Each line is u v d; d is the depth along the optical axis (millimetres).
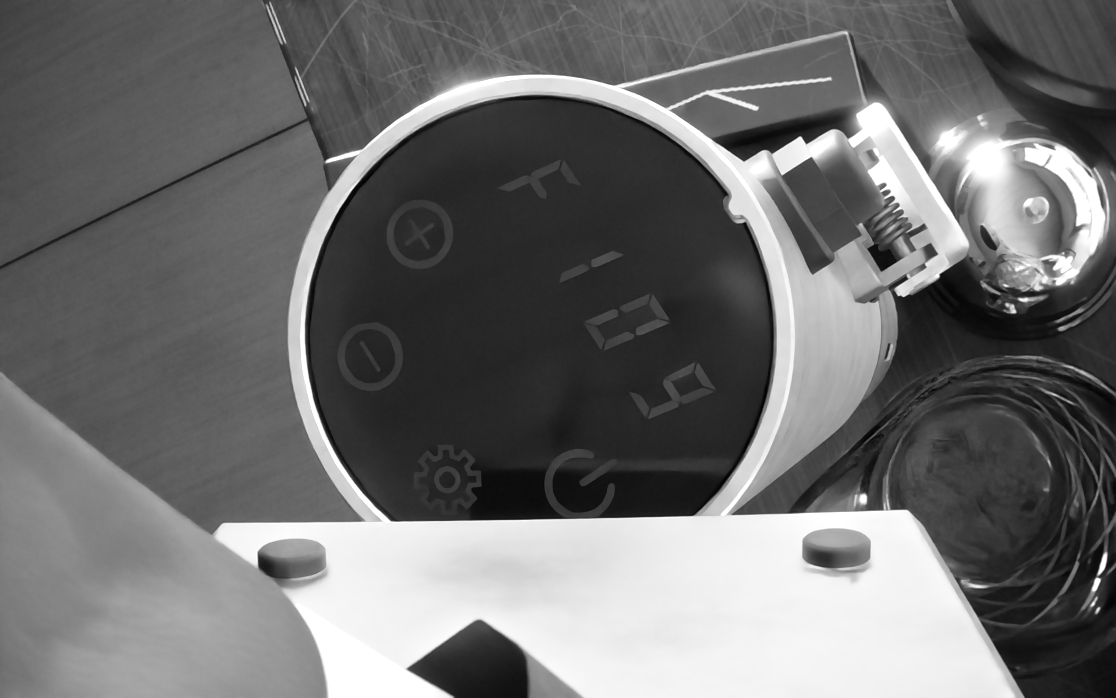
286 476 1453
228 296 1465
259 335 1460
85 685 52
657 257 201
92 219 1488
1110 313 624
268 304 1459
